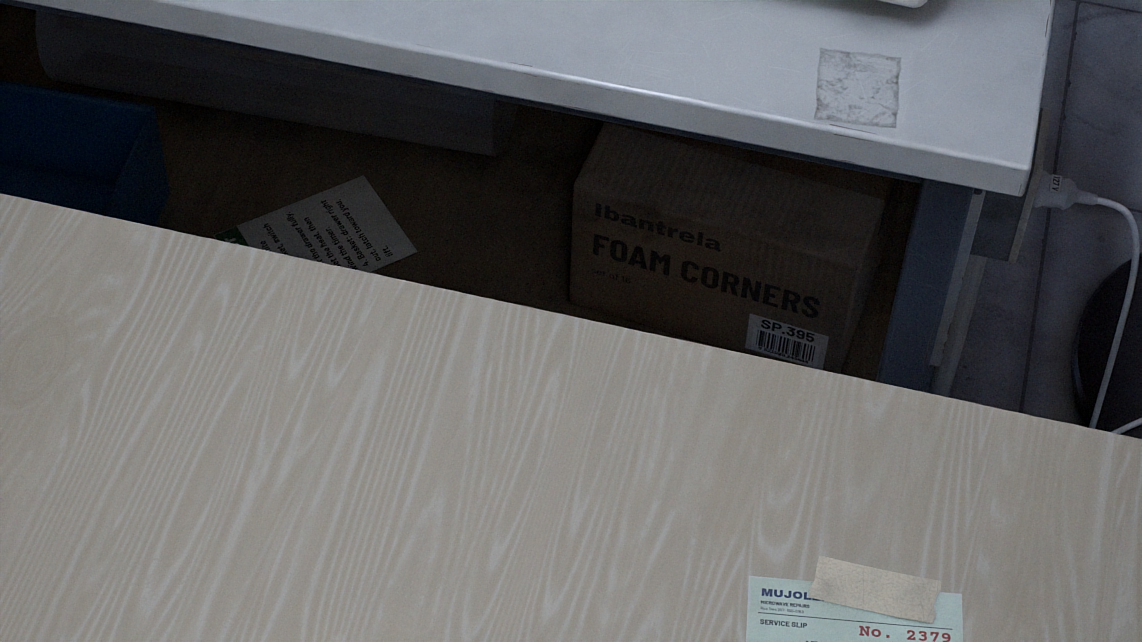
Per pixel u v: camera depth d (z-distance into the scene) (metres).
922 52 1.173
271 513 1.001
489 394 1.050
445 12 1.184
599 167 1.701
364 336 1.071
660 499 1.012
